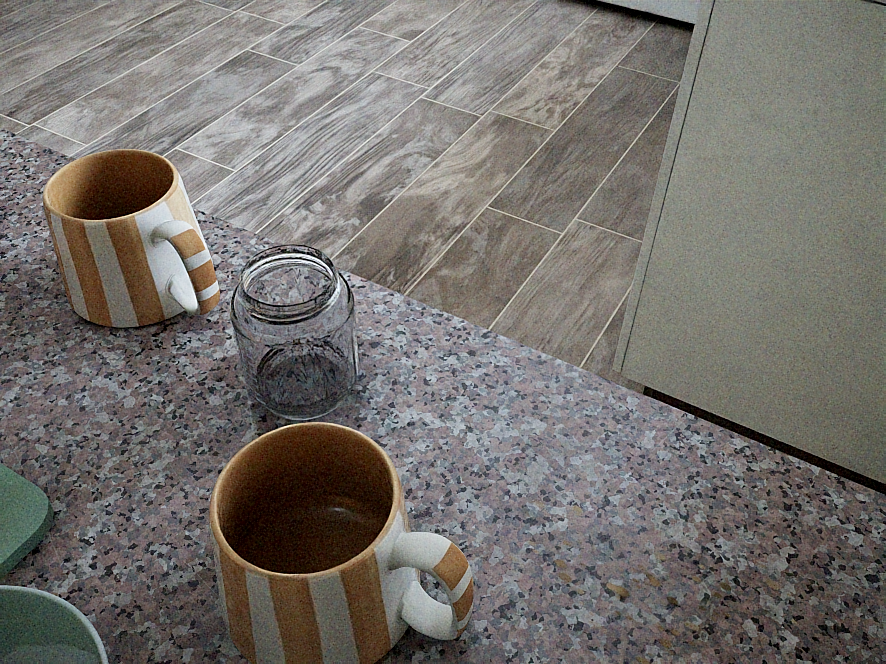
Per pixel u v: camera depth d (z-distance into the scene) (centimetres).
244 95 250.9
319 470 40.6
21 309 53.9
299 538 41.7
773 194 118.9
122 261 49.8
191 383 49.6
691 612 39.7
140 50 270.6
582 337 179.3
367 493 41.2
